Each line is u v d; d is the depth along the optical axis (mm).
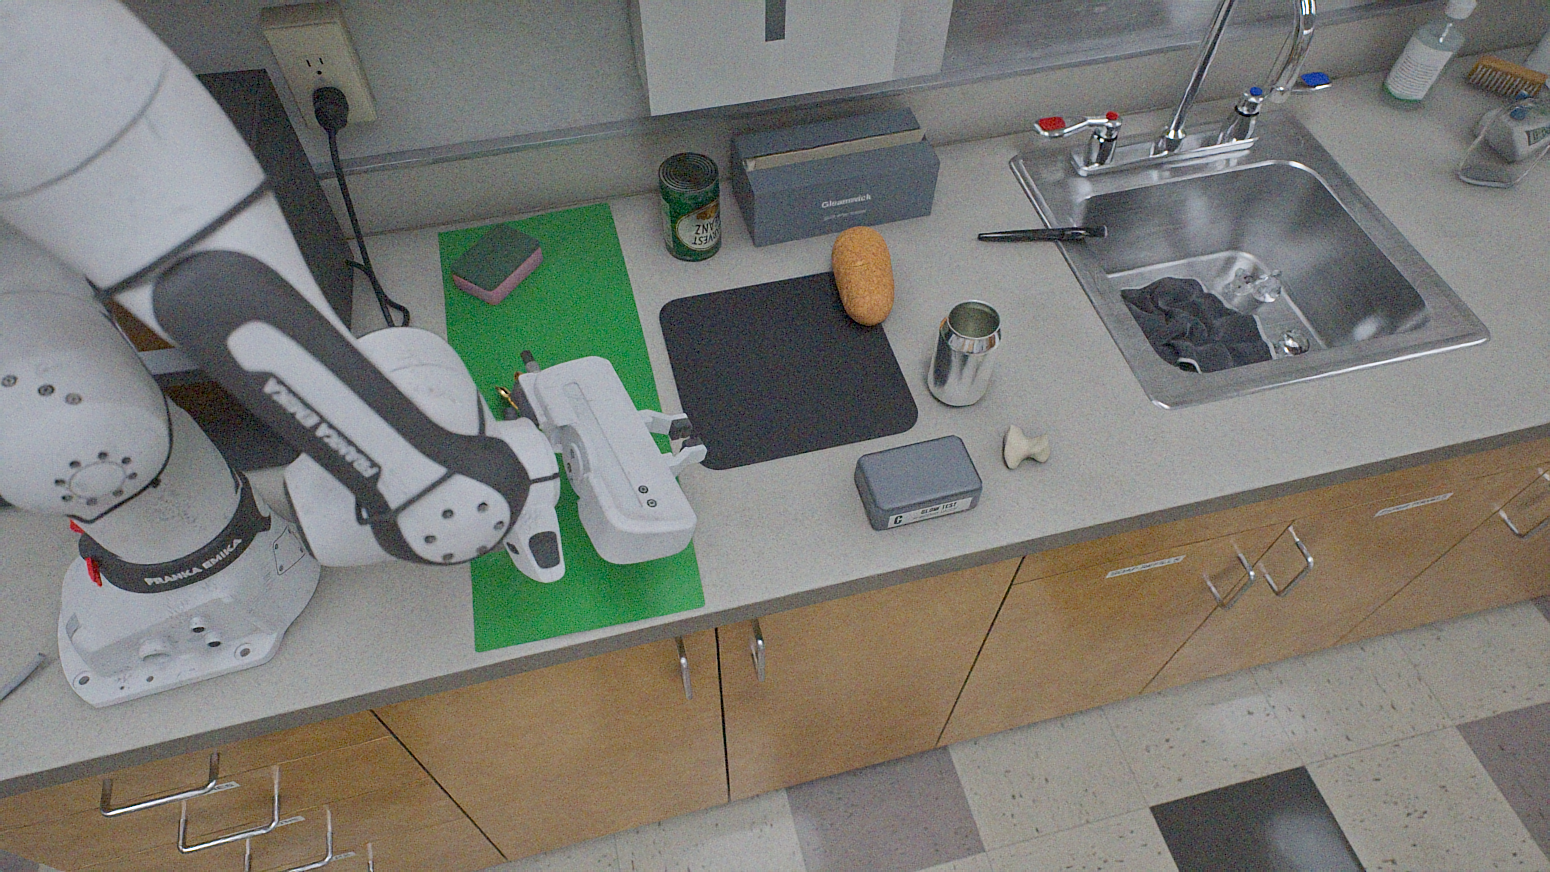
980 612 1221
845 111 1264
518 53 1109
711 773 1470
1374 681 1869
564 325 1149
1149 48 1311
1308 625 1641
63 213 454
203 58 1029
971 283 1201
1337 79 1444
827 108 1253
